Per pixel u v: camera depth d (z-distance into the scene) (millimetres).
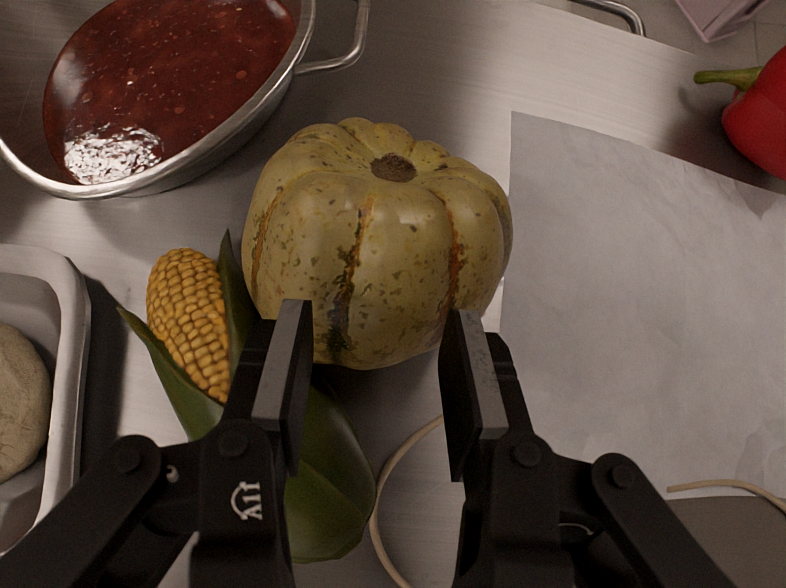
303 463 130
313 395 149
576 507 66
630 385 197
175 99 199
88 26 206
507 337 198
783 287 213
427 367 194
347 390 190
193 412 131
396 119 213
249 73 203
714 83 238
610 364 198
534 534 57
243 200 202
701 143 226
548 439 191
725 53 1319
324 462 136
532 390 194
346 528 135
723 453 193
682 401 197
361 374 192
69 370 162
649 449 192
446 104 216
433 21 227
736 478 191
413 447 187
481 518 76
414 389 192
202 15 210
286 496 126
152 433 181
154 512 59
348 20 224
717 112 233
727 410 198
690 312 206
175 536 67
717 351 203
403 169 144
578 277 204
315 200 107
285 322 91
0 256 168
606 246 208
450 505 184
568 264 205
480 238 118
